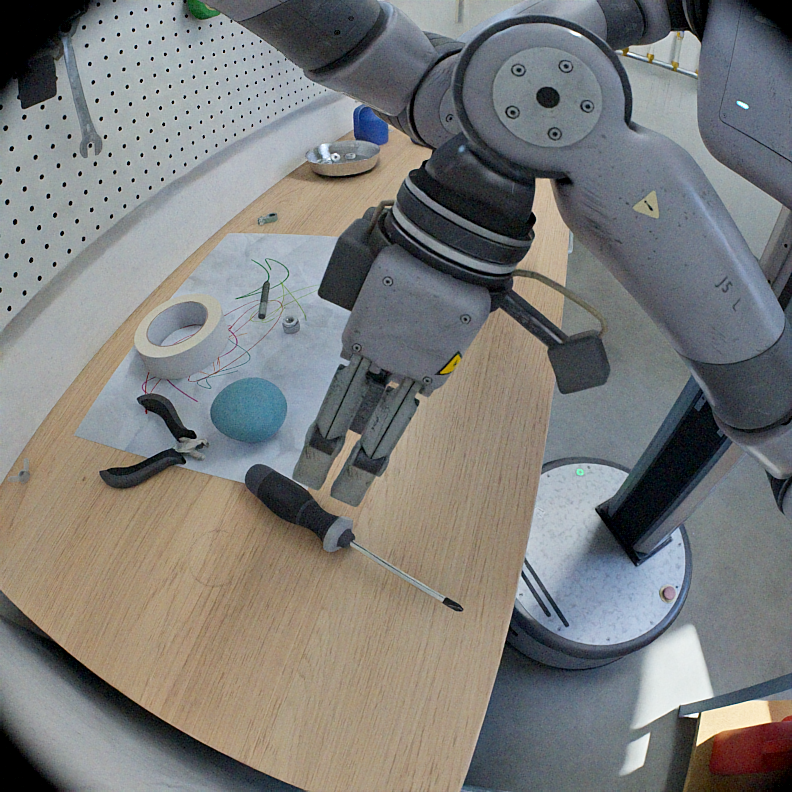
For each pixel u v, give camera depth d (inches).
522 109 5.20
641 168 5.46
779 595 43.15
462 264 7.20
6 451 14.96
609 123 5.18
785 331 7.16
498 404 18.20
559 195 6.64
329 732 10.53
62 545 13.37
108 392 18.21
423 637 12.53
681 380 66.59
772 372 7.34
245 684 11.25
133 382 18.61
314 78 9.81
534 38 4.53
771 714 30.03
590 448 58.15
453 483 15.92
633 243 6.41
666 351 70.78
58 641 11.00
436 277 7.09
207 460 16.17
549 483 43.11
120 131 15.68
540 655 36.48
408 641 12.44
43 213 13.40
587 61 4.60
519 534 14.71
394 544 14.45
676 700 36.90
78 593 12.30
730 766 24.67
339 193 30.32
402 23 8.79
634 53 61.40
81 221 15.72
